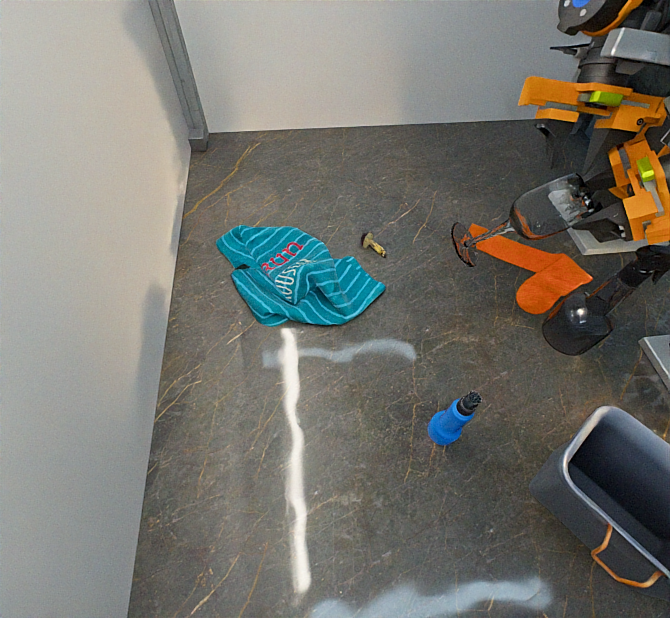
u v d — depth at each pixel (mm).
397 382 626
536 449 574
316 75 909
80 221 425
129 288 534
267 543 496
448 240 808
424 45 884
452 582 480
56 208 383
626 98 481
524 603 470
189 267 745
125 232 536
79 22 460
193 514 512
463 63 929
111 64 538
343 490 534
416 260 774
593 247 786
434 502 529
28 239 339
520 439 581
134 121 604
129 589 462
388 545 500
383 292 727
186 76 839
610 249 790
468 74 953
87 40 476
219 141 976
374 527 510
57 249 379
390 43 871
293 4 787
